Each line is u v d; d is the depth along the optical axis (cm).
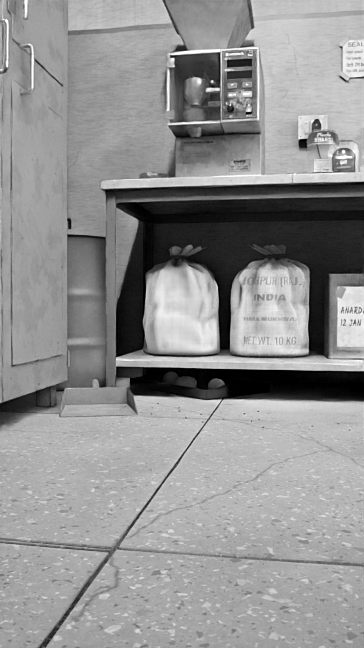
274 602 64.9
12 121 152.4
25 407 187.7
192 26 222.9
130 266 262.2
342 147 215.8
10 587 68.1
